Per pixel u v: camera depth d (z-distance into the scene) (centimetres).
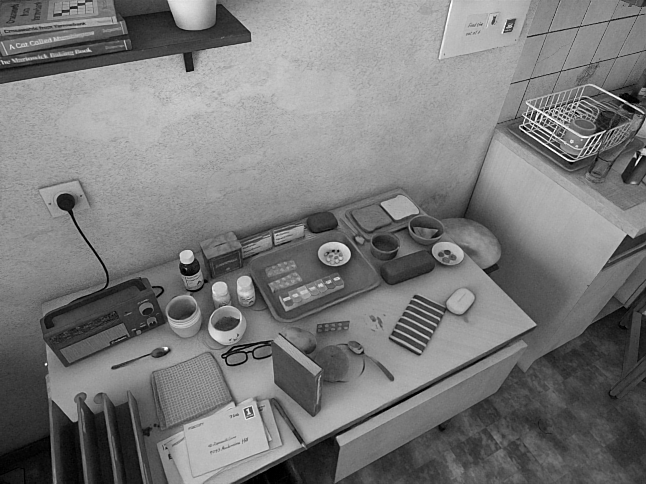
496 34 132.2
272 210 138.0
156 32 79.9
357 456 110.9
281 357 93.3
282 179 131.5
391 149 145.1
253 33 99.0
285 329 110.9
